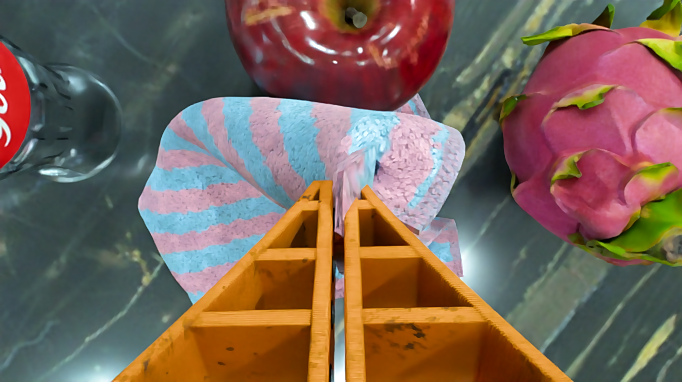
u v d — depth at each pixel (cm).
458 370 7.8
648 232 13.5
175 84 23.1
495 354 7.1
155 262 23.6
